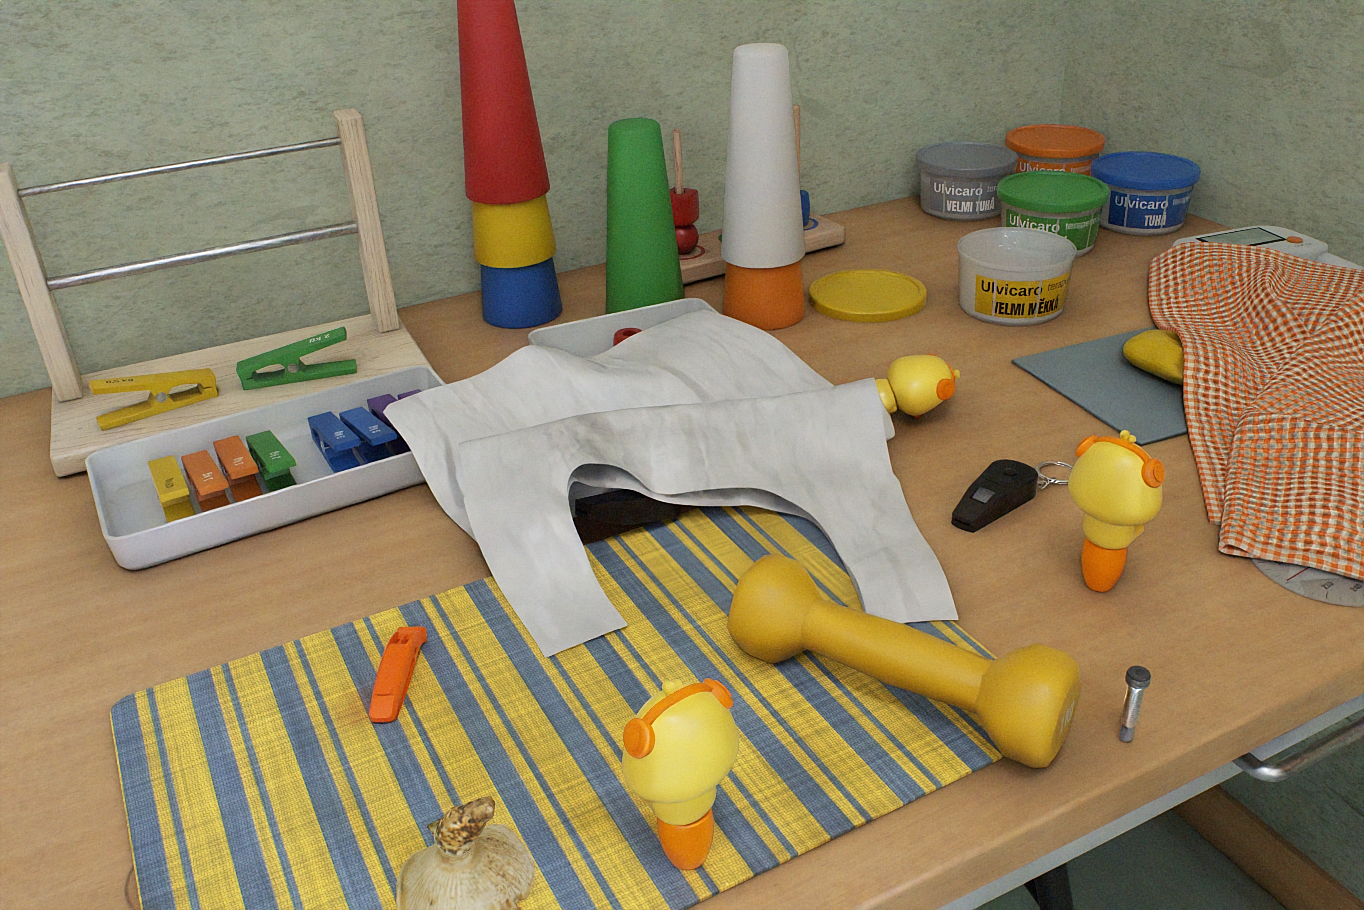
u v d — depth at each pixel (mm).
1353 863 1243
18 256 838
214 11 912
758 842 522
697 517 752
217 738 595
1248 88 1113
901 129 1256
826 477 770
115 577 728
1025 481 747
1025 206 1091
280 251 1016
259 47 938
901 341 970
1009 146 1262
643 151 941
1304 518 696
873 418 801
